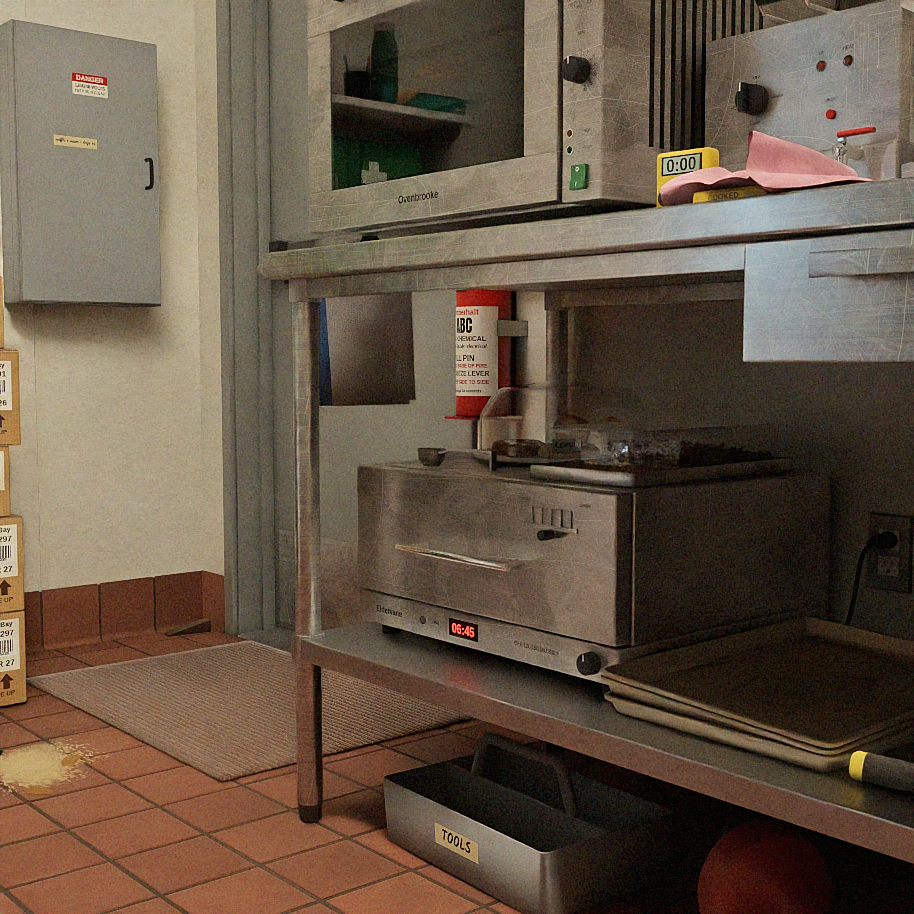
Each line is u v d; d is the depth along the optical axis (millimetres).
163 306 3329
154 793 2124
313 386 1932
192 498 3419
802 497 1824
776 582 1795
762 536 1766
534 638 1701
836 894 1726
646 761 1420
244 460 3303
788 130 1481
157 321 3320
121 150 3110
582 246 1416
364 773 2227
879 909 1679
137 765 2270
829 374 1921
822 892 1511
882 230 1174
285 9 3198
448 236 1592
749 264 1259
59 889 1742
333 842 1915
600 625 1597
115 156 3101
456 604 1814
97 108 3063
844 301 1179
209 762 2265
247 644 3194
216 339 3335
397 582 1919
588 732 1487
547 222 1456
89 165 3059
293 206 3217
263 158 3272
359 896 1719
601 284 2074
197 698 2697
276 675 2885
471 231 1558
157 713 2576
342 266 1772
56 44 2988
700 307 2103
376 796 2110
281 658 3045
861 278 1164
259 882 1765
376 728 2472
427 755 2326
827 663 1676
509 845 1669
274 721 2528
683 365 2137
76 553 3212
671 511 1633
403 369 2167
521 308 2434
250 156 3260
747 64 1520
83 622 3227
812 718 1449
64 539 3189
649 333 2191
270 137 3282
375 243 1710
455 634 1827
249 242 3273
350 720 2528
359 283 1807
